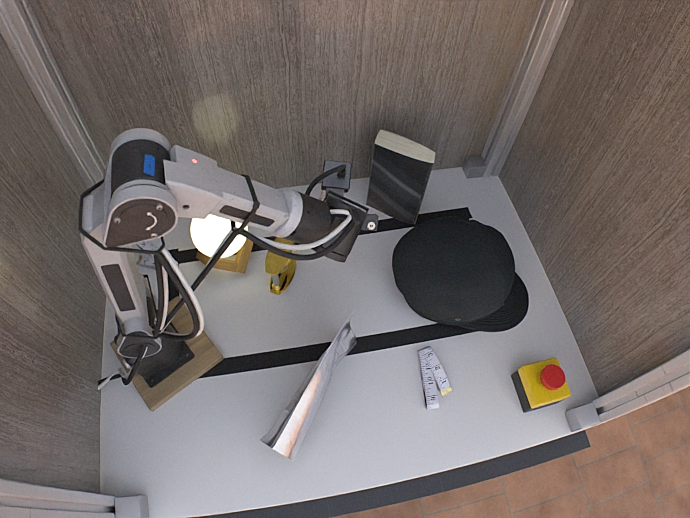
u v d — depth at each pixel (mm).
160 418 660
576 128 670
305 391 571
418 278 704
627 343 617
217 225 707
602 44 566
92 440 609
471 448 652
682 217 485
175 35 585
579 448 653
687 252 484
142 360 627
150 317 590
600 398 639
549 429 668
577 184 694
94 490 574
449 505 1271
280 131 788
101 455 621
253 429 660
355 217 524
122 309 518
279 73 682
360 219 527
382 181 823
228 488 610
